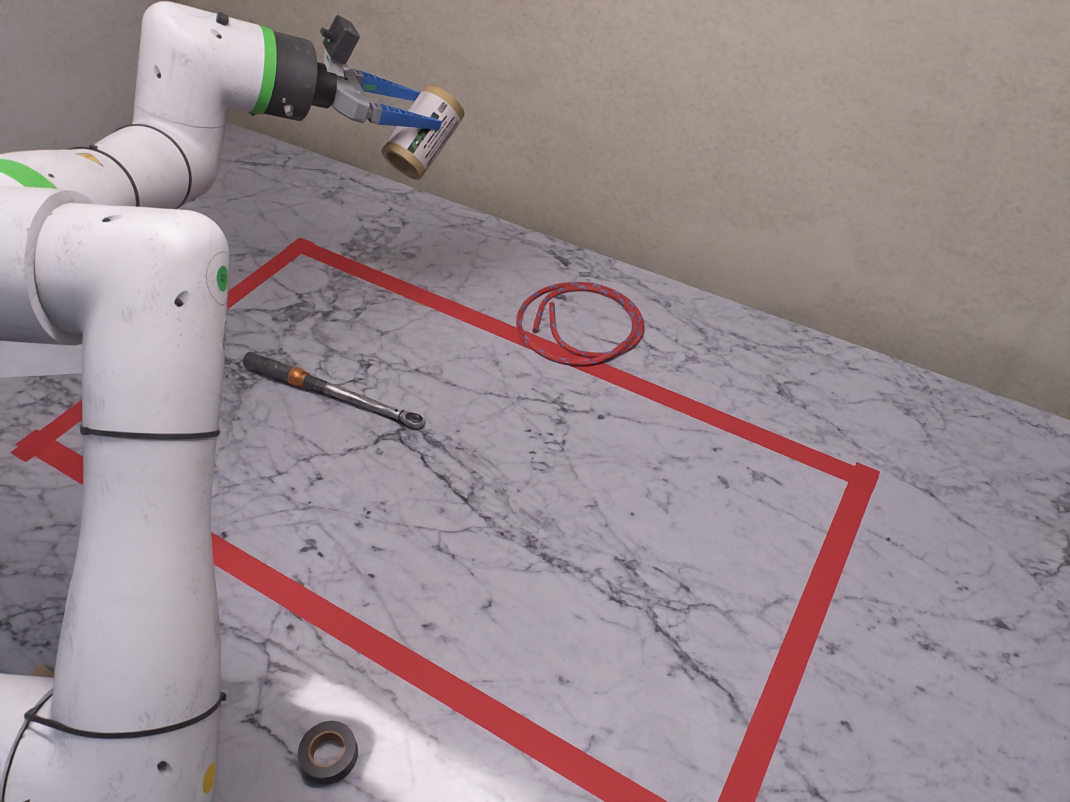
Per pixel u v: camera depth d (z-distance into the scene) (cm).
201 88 98.6
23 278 61.8
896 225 126.6
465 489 114.8
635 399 127.4
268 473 115.9
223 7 165.5
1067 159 109.6
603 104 137.9
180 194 98.8
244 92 101.3
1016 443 123.1
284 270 146.9
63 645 64.5
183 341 64.2
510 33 137.9
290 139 180.5
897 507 114.5
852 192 126.7
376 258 149.9
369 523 110.5
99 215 64.0
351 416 123.5
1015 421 126.2
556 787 88.1
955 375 138.1
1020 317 126.4
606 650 98.9
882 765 90.5
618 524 111.4
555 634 100.2
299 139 179.1
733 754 90.9
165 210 65.4
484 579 105.1
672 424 124.0
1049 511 114.7
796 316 145.9
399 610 101.9
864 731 93.0
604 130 140.9
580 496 114.4
